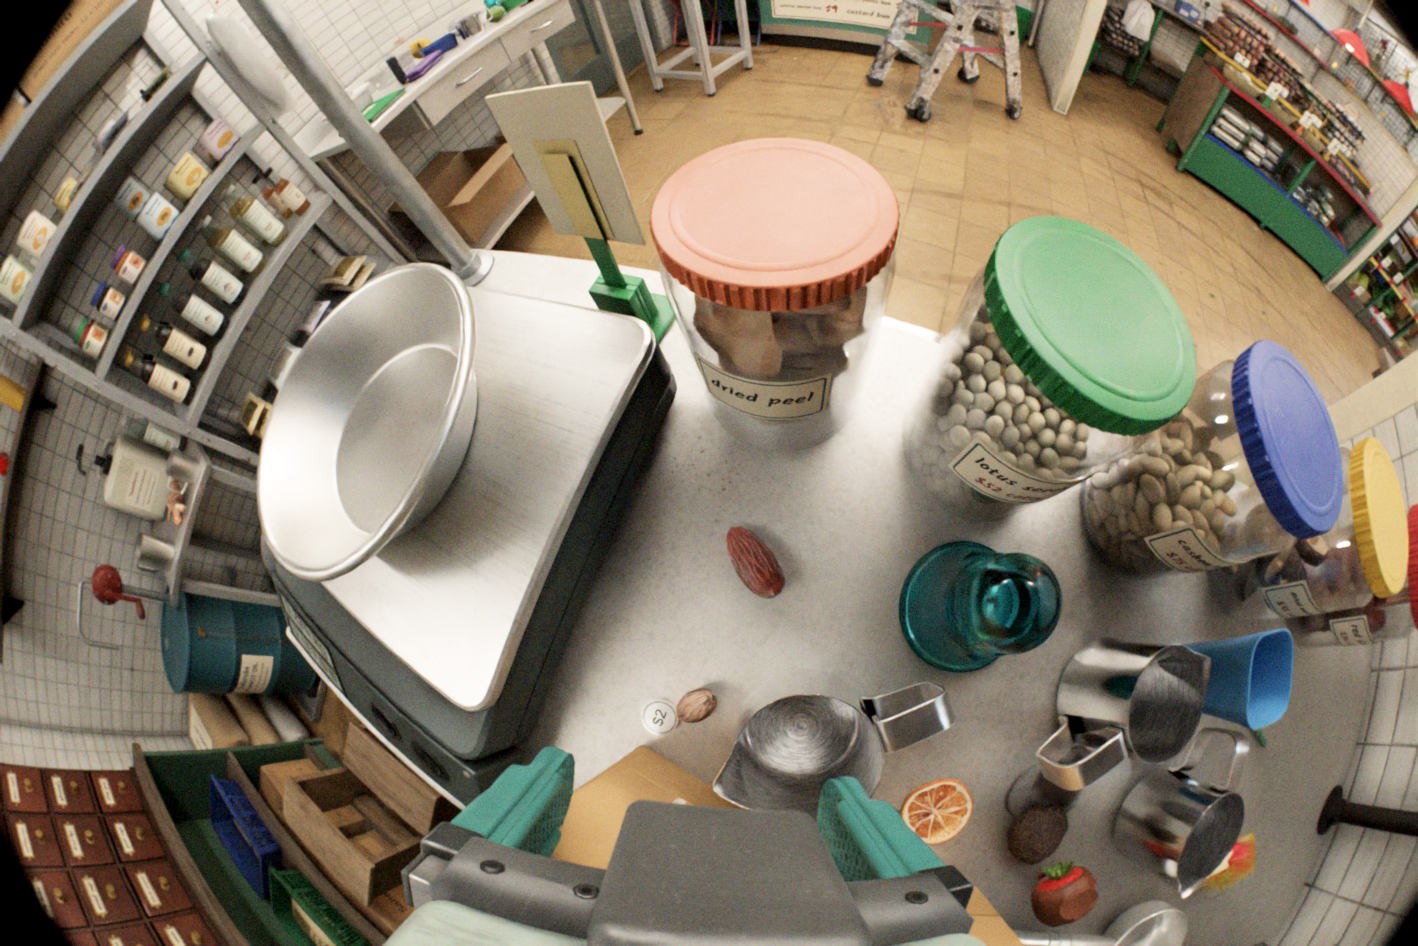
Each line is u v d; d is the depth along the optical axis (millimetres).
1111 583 254
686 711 254
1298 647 186
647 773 228
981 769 233
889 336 335
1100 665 205
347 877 550
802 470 312
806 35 1869
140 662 571
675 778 239
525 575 216
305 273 1038
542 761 122
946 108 1643
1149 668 213
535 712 261
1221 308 1145
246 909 347
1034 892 174
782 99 1759
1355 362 895
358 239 1186
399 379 267
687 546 306
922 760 242
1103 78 1786
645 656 287
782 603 287
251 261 676
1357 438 232
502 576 217
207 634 704
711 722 268
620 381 242
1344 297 963
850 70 1828
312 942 423
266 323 962
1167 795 163
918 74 1780
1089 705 197
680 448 328
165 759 423
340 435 261
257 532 1115
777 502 307
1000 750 235
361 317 245
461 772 211
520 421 244
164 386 533
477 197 1265
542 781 108
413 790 819
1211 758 187
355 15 627
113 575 438
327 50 638
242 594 818
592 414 238
